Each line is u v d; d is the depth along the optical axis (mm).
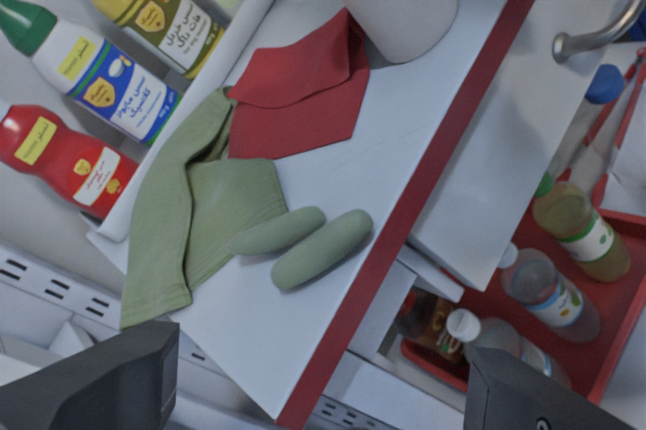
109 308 669
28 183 655
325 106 438
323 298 333
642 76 863
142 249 490
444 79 357
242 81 518
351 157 384
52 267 649
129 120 585
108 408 135
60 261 688
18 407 114
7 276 604
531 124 401
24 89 636
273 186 416
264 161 437
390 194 338
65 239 687
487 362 156
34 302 625
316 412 872
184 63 611
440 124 340
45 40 534
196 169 486
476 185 380
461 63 353
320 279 343
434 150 341
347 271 330
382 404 385
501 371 151
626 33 1255
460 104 346
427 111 353
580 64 420
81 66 546
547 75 401
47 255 679
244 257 413
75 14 651
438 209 364
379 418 386
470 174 375
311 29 528
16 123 532
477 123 370
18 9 523
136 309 466
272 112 490
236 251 384
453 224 375
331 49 451
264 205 413
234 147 500
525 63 386
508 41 360
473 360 166
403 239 339
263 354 345
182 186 469
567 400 137
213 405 726
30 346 544
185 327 421
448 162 362
